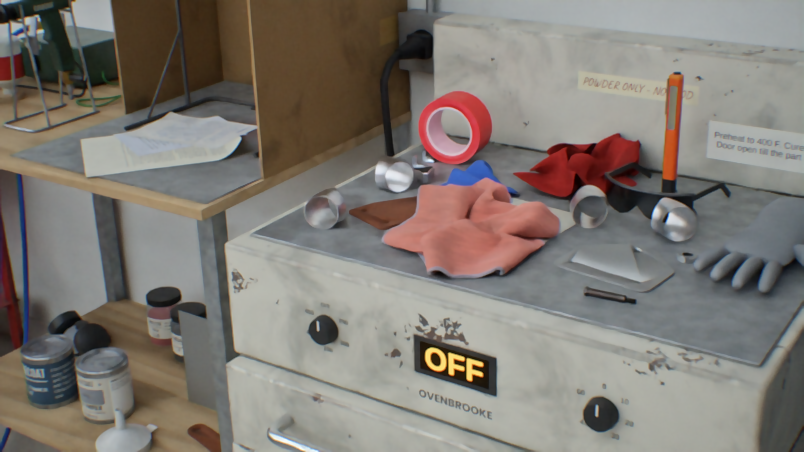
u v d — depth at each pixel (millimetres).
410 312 1366
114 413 2272
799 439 1355
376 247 1480
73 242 2910
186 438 2219
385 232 1527
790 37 1693
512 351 1297
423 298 1348
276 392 1522
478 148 1759
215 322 1785
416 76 2110
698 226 1518
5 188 3001
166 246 2701
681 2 1770
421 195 1559
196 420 2281
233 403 1584
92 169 1853
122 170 1844
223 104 2201
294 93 1818
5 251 2940
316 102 1874
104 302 2924
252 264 1498
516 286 1358
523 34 1781
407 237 1459
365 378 1451
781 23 1694
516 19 1860
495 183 1524
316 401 1482
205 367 2283
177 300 2558
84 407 2277
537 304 1311
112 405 2263
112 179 1806
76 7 2589
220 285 1755
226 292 1771
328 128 1917
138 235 2748
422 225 1484
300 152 1862
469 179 1647
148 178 1806
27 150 1959
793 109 1577
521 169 1752
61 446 2213
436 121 1807
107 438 2171
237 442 1609
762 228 1442
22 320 3159
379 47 2003
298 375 1529
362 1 1931
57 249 2962
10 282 2934
